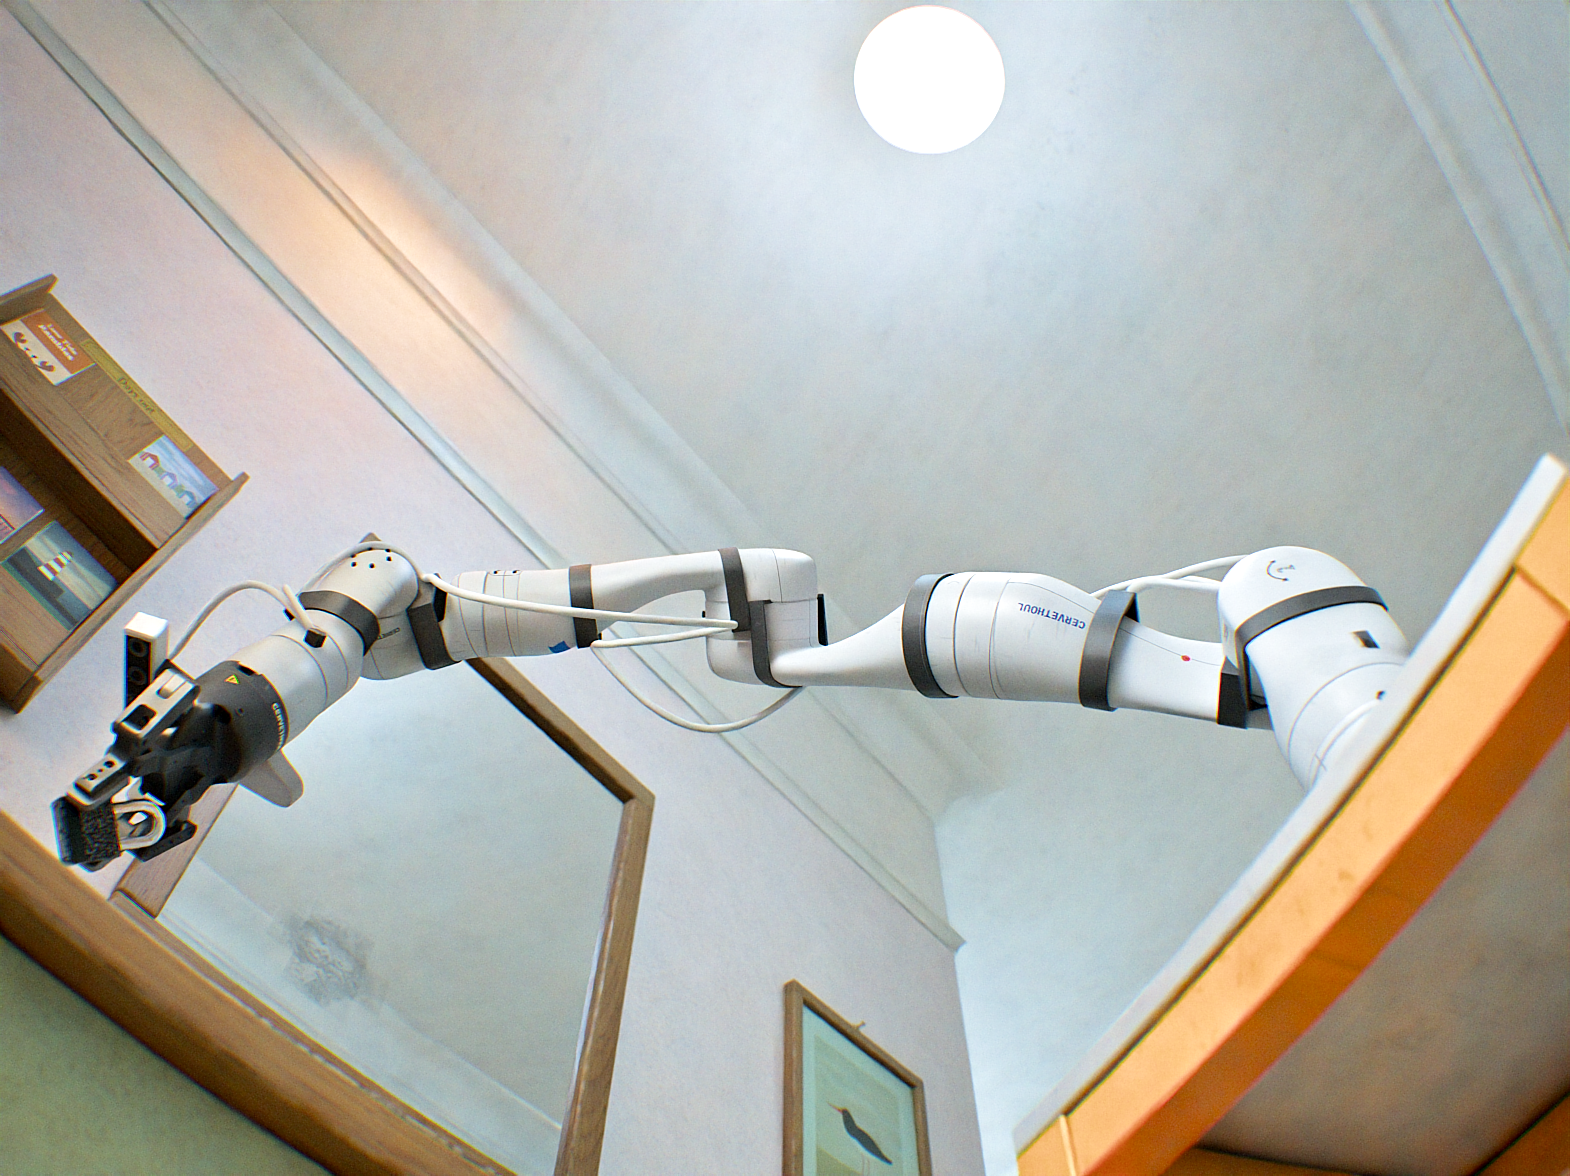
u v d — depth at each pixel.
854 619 2.732
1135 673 0.736
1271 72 2.121
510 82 2.175
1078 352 2.420
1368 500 2.562
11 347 1.090
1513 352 2.373
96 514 1.113
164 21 1.959
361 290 2.029
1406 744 0.352
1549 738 0.319
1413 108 2.121
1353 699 0.549
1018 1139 0.474
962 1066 2.083
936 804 2.825
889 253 2.332
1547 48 1.682
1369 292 2.329
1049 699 0.773
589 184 2.273
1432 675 0.351
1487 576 0.339
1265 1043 0.382
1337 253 2.292
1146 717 2.852
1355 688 0.554
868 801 2.544
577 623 0.884
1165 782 2.948
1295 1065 0.443
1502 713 0.314
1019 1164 0.463
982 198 2.273
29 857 0.374
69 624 1.003
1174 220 2.279
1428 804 0.331
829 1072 1.681
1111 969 3.279
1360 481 2.540
